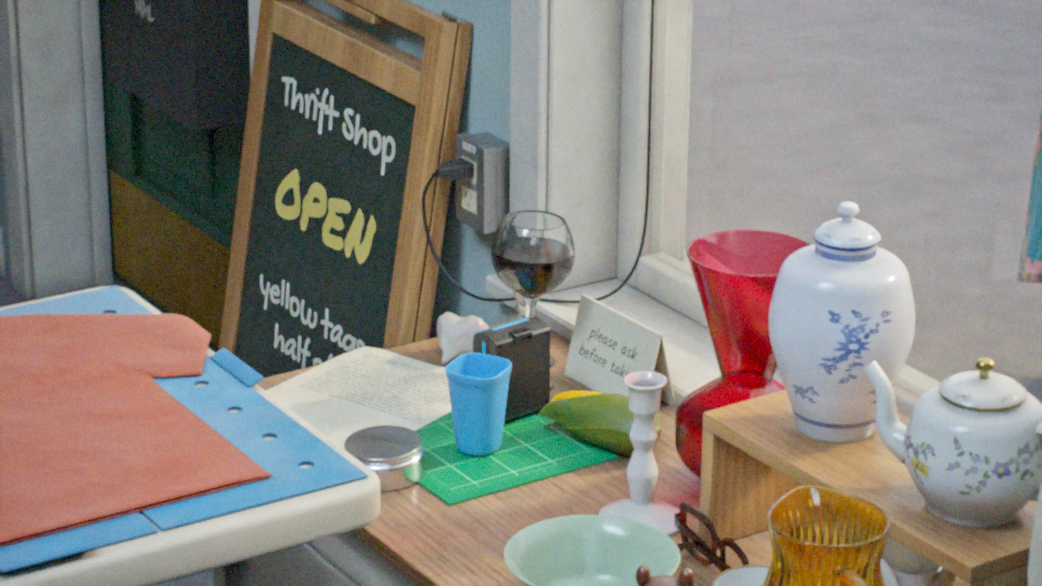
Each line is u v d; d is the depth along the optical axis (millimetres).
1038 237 1972
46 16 4727
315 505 2470
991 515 2445
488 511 2812
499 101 3346
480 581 2666
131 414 2627
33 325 2840
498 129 3362
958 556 2404
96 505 2438
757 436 2641
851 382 2577
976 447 2408
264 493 2476
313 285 3651
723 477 2715
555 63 3224
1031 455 2419
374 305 3517
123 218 4860
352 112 3543
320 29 3594
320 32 3595
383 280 3495
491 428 2915
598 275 3367
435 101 3366
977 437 2408
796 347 2577
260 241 3773
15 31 4717
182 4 4185
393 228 3468
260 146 3762
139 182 4767
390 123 3464
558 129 3259
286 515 2455
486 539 2752
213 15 4191
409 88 3410
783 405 2711
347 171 3561
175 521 2421
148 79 4356
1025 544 2427
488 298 3335
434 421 3017
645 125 3273
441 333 3174
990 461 2408
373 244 3512
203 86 4223
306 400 3072
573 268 3341
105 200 4897
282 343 3730
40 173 4820
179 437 2579
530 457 2931
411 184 3415
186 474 2502
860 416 2610
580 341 3125
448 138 3395
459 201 3385
